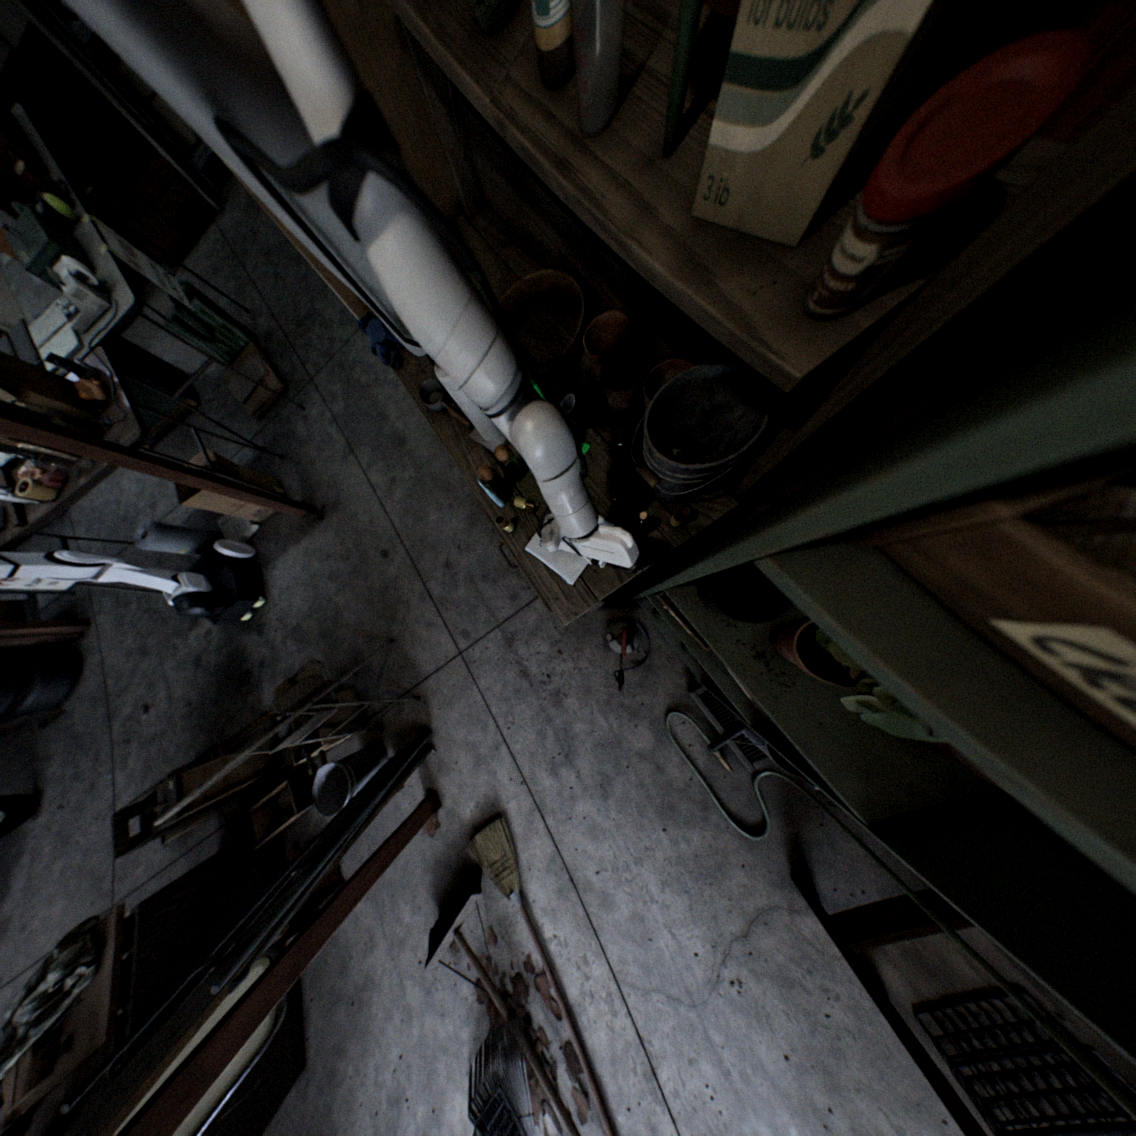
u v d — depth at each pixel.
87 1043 1.361
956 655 0.159
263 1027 1.429
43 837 2.419
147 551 2.708
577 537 0.419
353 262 0.288
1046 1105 0.828
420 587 1.808
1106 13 0.258
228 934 1.011
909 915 0.933
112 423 1.563
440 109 0.732
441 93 0.721
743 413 0.455
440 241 0.189
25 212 1.729
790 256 0.268
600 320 0.598
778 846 1.125
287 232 0.810
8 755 2.699
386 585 1.894
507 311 0.753
